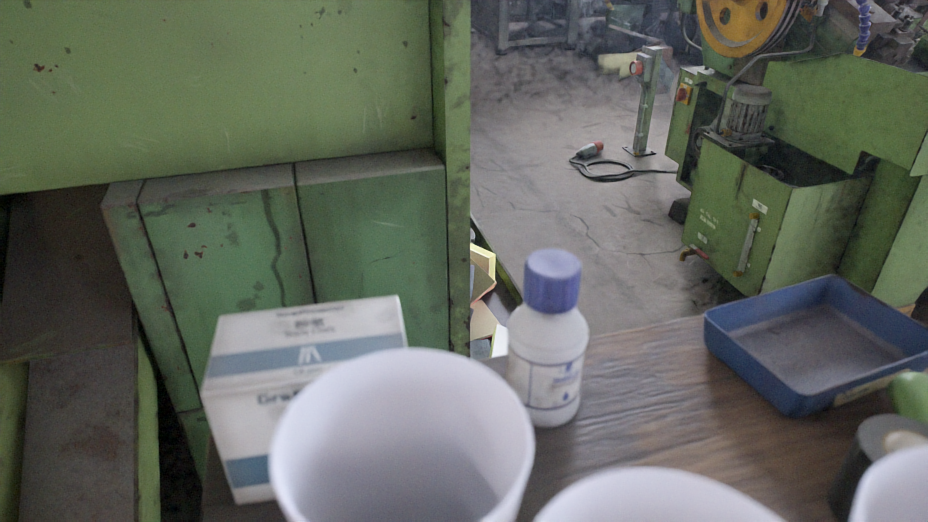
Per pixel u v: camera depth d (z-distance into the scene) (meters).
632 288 1.998
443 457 0.268
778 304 0.449
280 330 0.320
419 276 0.671
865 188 1.654
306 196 0.586
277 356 0.302
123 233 0.555
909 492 0.210
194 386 0.664
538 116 3.462
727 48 1.981
